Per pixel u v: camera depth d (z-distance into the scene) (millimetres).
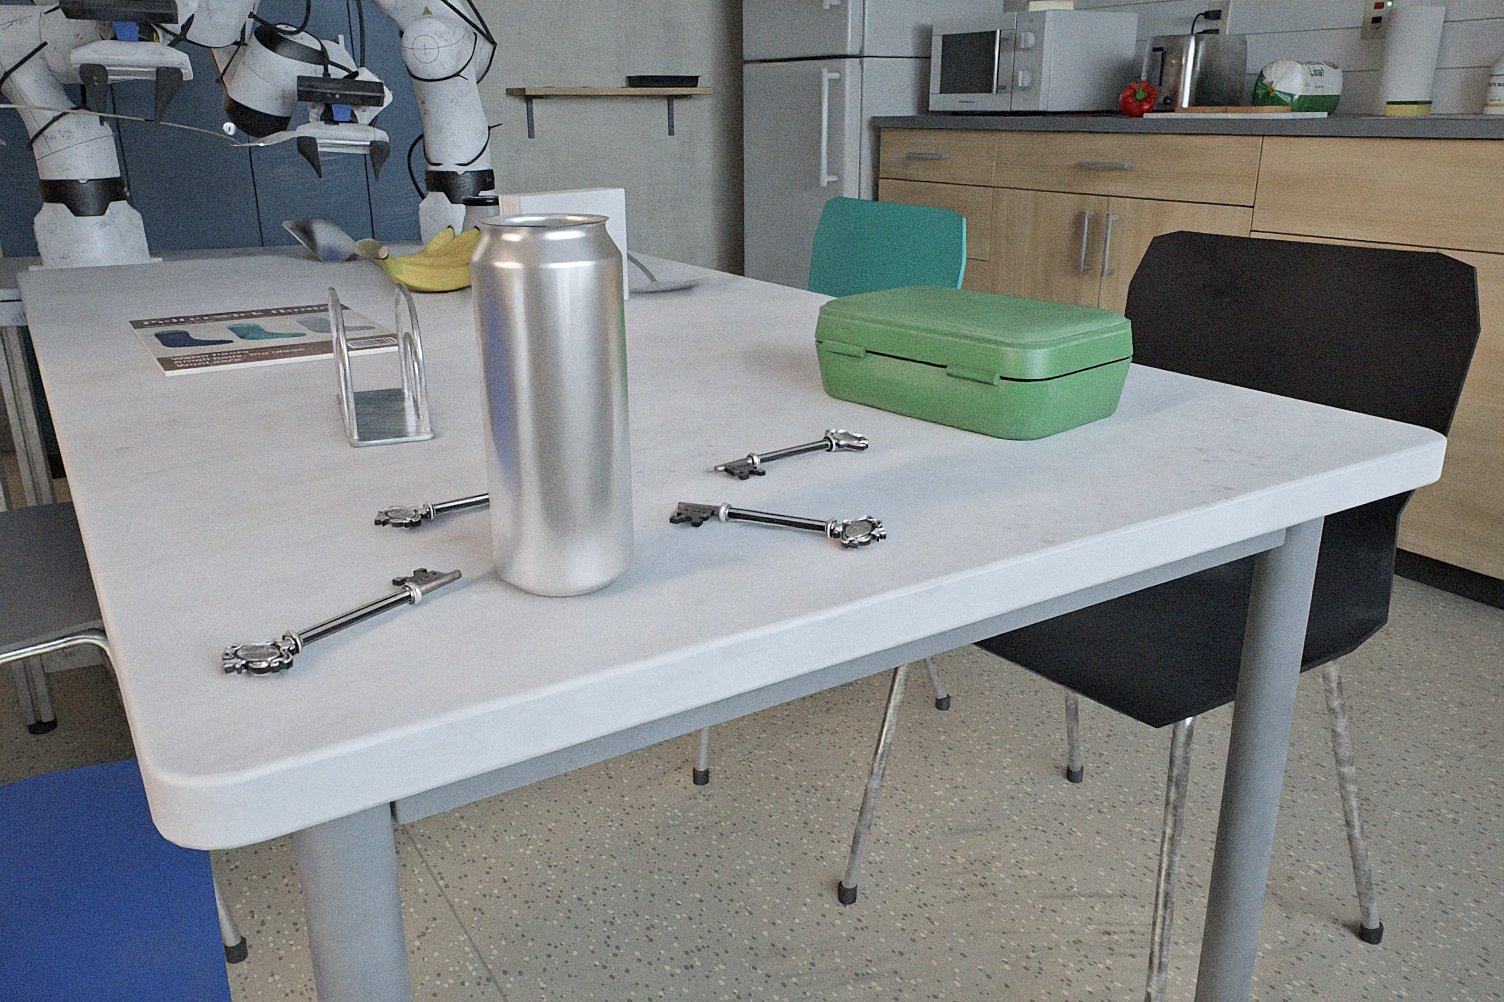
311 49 1836
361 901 493
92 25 1747
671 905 1464
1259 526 686
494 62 3850
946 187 3327
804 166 3771
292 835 1610
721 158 4389
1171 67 2883
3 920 768
